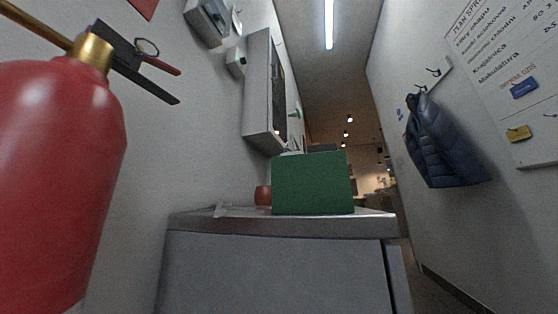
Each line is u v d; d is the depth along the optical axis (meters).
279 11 1.692
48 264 0.089
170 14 0.335
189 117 0.363
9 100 0.085
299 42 2.059
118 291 0.199
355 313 0.158
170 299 0.230
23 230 0.082
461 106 0.898
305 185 0.241
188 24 0.387
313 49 2.163
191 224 0.258
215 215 0.236
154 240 0.254
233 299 0.201
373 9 1.672
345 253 0.178
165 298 0.233
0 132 0.081
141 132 0.256
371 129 4.750
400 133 1.678
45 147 0.093
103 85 0.139
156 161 0.276
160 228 0.267
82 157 0.109
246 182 0.599
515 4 0.574
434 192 1.231
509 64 0.626
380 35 1.796
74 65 0.128
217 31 0.431
